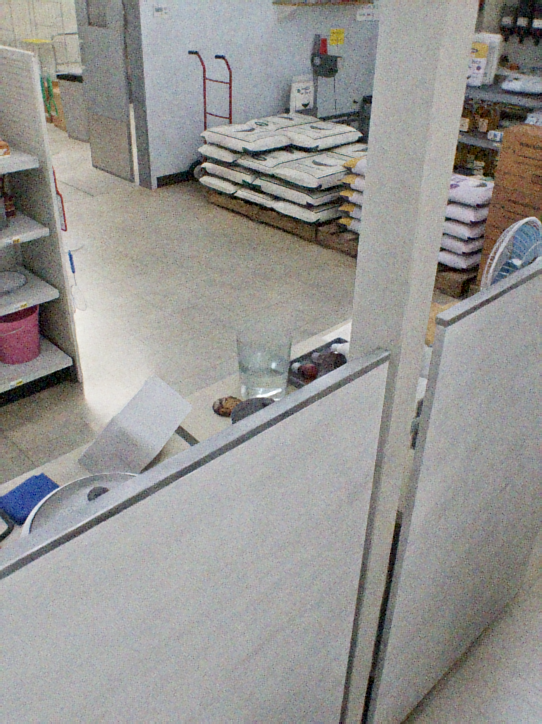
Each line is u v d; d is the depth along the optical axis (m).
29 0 8.830
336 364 1.673
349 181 4.604
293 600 1.055
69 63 9.360
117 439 1.224
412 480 1.237
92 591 0.707
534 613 2.159
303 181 4.740
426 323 1.025
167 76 5.635
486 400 1.310
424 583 1.487
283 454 0.866
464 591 1.753
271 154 5.147
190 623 0.868
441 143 0.860
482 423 1.345
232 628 0.952
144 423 1.237
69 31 9.373
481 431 1.359
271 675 1.108
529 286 1.237
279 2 6.027
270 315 3.923
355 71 7.242
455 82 0.829
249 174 5.167
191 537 0.795
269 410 0.828
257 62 6.251
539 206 3.593
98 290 4.155
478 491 1.500
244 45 6.069
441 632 1.754
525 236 1.565
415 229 0.902
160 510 0.734
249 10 5.954
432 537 1.403
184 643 0.877
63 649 0.710
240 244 4.878
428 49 0.795
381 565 1.288
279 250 4.797
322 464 0.948
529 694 1.914
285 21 6.292
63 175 6.291
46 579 0.652
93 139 6.288
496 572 1.917
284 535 0.952
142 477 0.716
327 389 0.879
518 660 2.009
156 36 5.415
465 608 1.830
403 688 1.711
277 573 0.982
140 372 3.353
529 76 6.872
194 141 6.101
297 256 4.709
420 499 1.268
